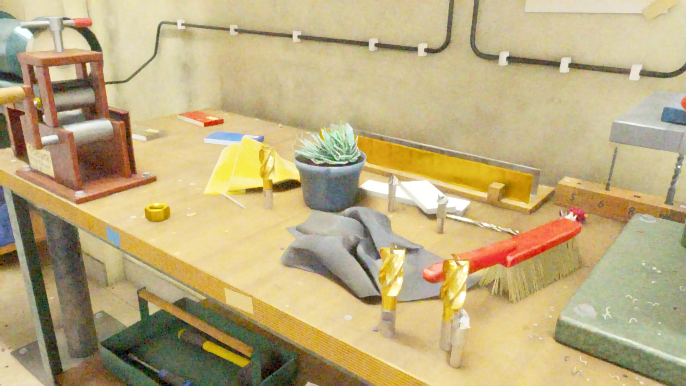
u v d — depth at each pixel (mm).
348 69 1232
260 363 1217
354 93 1241
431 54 1094
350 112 1263
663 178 898
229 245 764
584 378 522
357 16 1177
